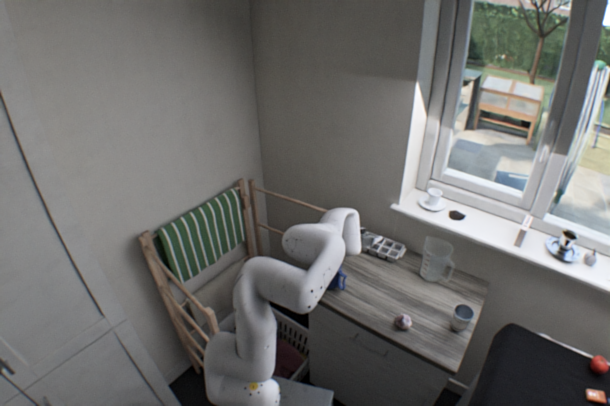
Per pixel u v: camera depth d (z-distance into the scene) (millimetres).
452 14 1107
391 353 1156
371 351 1155
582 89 935
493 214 1363
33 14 771
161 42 1153
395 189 1395
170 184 1405
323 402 935
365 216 1566
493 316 1349
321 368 1550
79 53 928
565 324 1132
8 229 677
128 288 1373
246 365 638
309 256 695
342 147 1471
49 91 891
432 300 1226
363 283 1313
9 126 620
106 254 1239
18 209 687
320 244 684
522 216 1272
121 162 1184
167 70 1216
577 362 920
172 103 1285
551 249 1111
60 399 889
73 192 1060
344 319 1238
